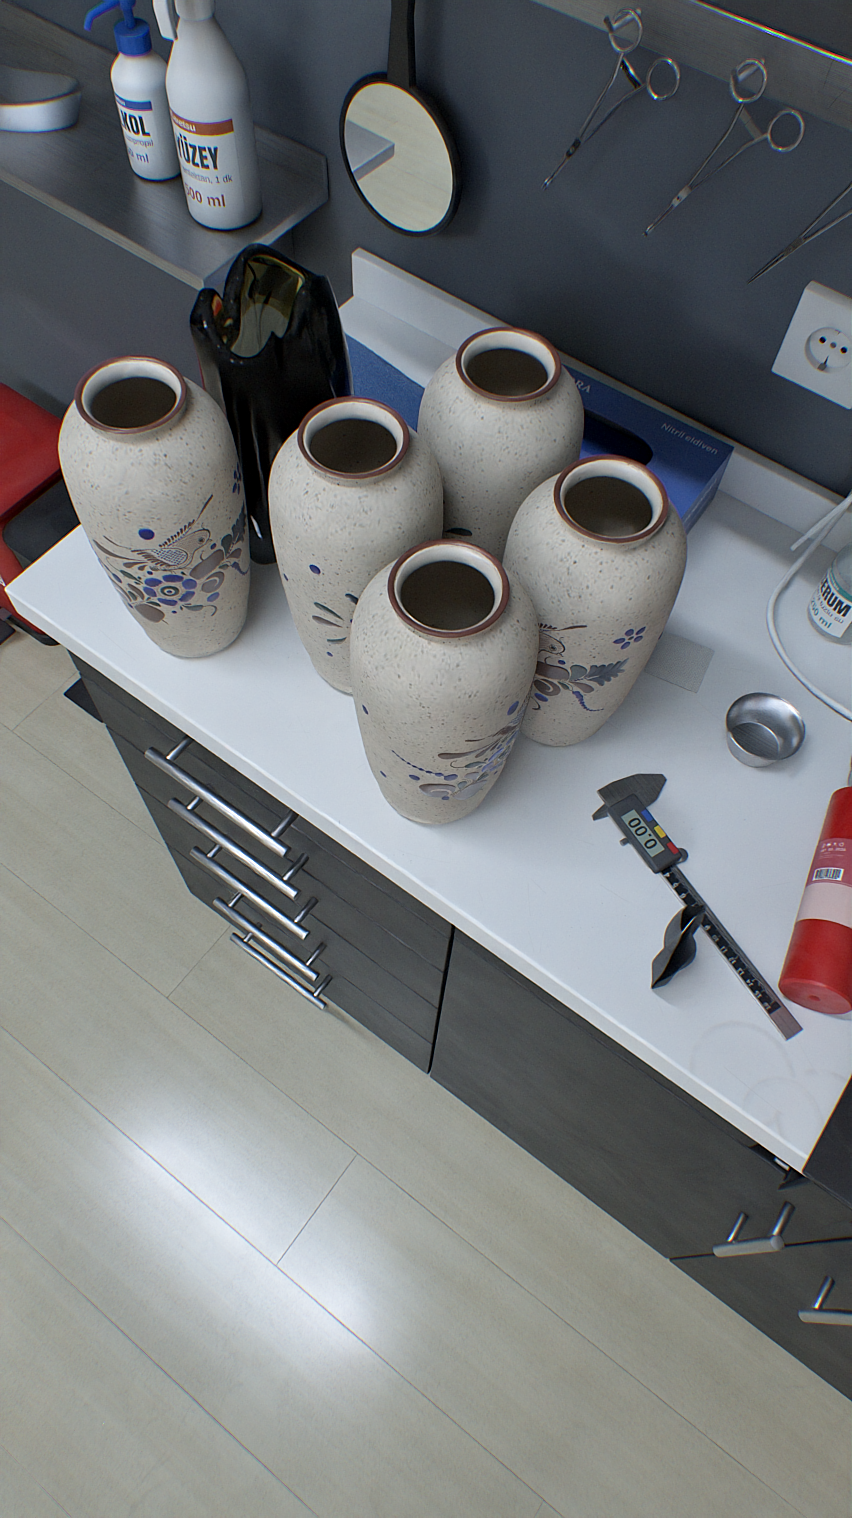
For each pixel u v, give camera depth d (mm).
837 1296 979
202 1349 1404
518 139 853
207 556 735
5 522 1635
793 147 693
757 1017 736
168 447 661
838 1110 701
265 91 983
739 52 687
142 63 928
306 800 808
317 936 1251
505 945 758
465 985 991
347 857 920
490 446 685
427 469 667
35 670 1915
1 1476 1330
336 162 992
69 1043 1593
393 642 596
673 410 954
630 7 709
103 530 701
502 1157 1532
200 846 1292
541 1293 1448
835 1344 1130
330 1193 1502
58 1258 1451
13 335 1692
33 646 1940
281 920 1100
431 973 1038
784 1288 1087
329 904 1093
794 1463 1361
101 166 1023
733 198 777
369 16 855
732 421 927
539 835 799
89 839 1756
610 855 793
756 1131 714
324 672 827
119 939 1674
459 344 1047
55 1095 1556
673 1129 910
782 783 827
